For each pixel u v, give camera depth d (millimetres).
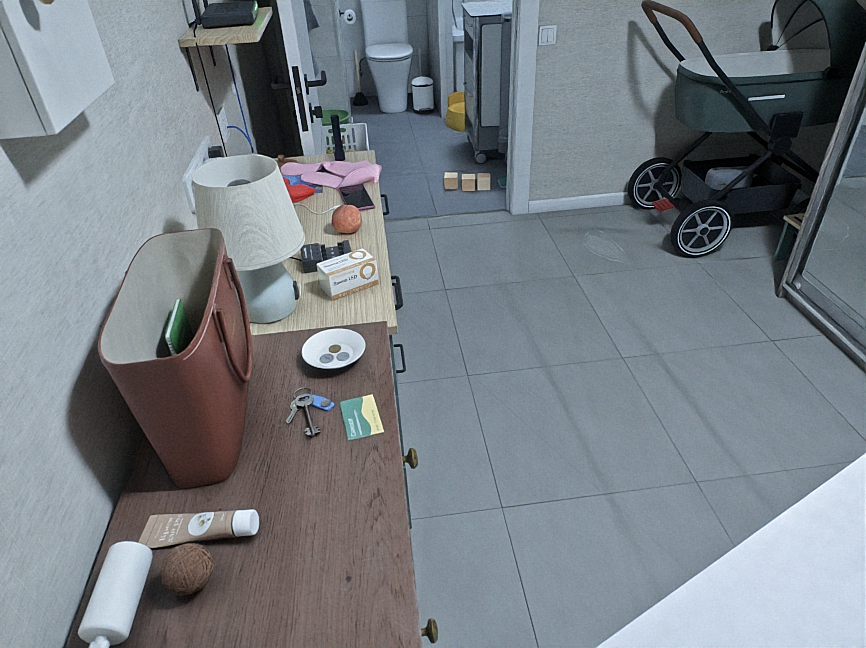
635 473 1884
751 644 616
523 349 2398
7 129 671
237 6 1549
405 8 4783
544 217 3304
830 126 3021
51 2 642
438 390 2227
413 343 2459
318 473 850
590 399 2155
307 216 1622
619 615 1529
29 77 643
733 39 2943
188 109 1424
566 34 2835
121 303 798
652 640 623
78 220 840
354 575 723
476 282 2806
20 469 654
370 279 1316
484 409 2138
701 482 1846
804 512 737
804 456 1910
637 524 1738
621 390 2186
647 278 2771
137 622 688
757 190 2841
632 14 2819
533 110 3027
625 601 1558
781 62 2848
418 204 3502
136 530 787
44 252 747
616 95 3034
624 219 3244
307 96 1969
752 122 2635
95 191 901
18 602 627
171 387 721
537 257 2963
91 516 790
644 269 2834
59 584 703
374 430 910
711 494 1810
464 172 3850
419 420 2108
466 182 3589
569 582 1606
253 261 1101
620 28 2849
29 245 716
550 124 3079
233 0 2104
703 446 1961
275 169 1091
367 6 4735
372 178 1770
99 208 909
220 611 694
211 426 782
